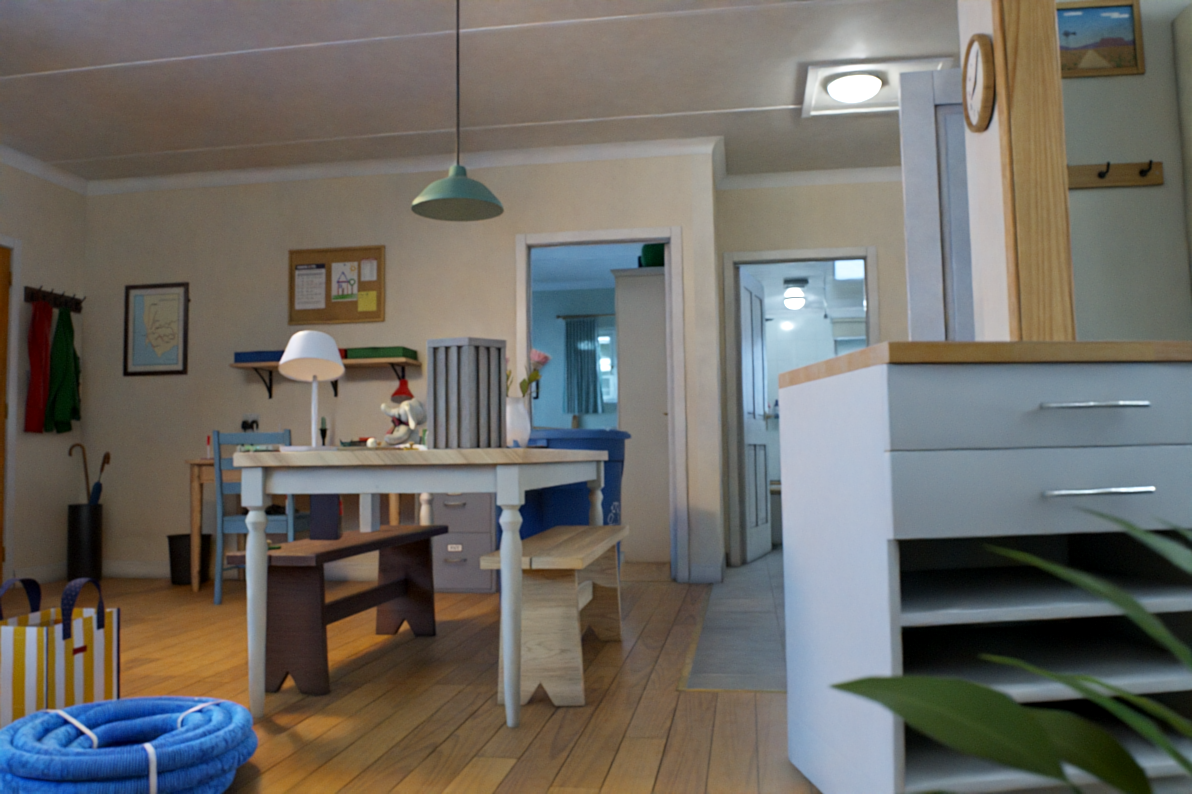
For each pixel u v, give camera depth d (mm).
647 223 5656
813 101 5010
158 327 6091
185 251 6106
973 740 825
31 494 5686
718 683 3039
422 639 3860
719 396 5992
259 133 5355
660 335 6650
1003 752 810
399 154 5786
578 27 4105
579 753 2335
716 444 5511
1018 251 2450
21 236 5650
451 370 2720
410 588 3962
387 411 3538
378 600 3662
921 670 1885
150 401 6075
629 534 6594
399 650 3640
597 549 3006
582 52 4364
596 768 2219
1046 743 822
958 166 3147
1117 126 2811
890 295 6195
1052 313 2426
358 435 5845
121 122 5116
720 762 2247
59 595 5203
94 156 5672
